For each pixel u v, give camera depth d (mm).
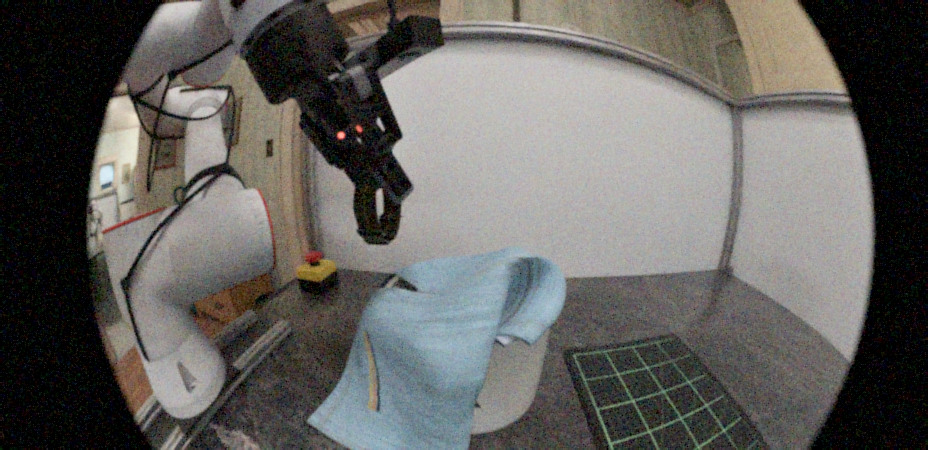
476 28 399
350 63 141
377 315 181
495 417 186
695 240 538
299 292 430
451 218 536
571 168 503
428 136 491
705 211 515
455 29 400
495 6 912
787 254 274
